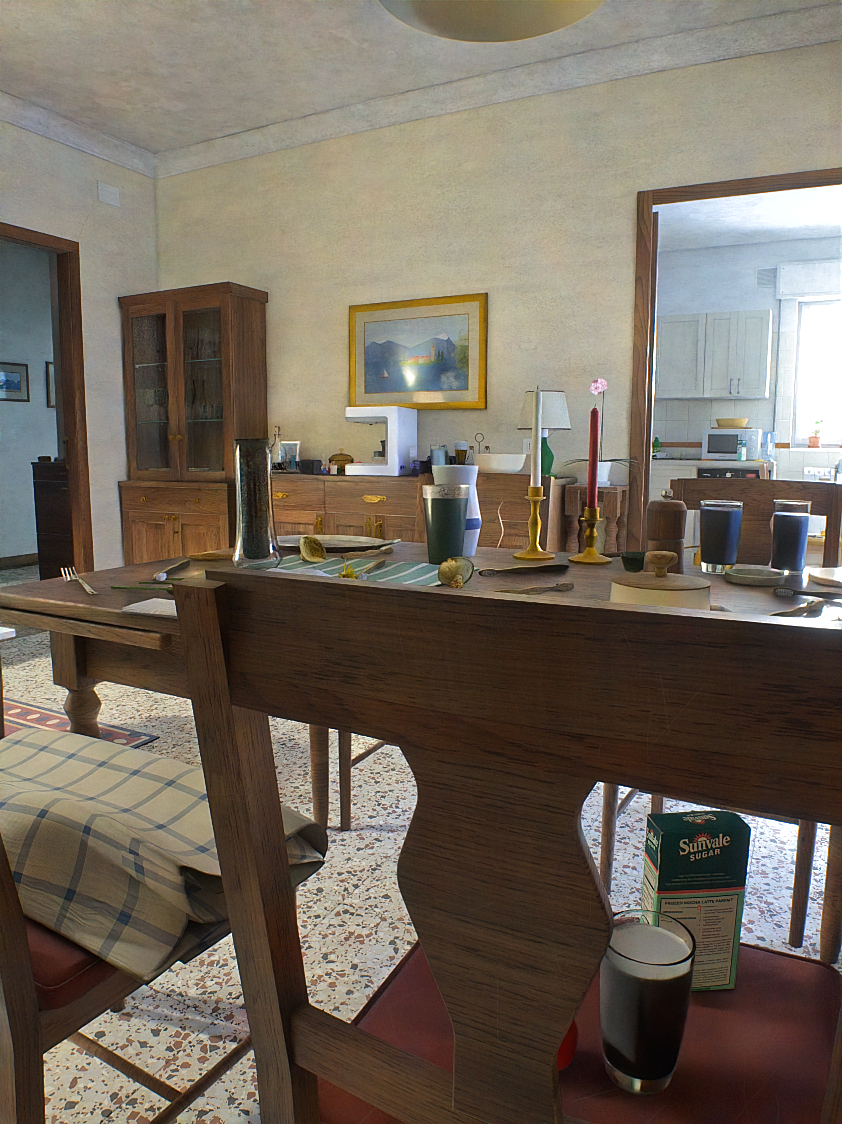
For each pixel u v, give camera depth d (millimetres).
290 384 4449
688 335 6561
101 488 4551
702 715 323
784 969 759
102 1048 1000
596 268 3569
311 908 1630
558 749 347
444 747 372
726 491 1891
